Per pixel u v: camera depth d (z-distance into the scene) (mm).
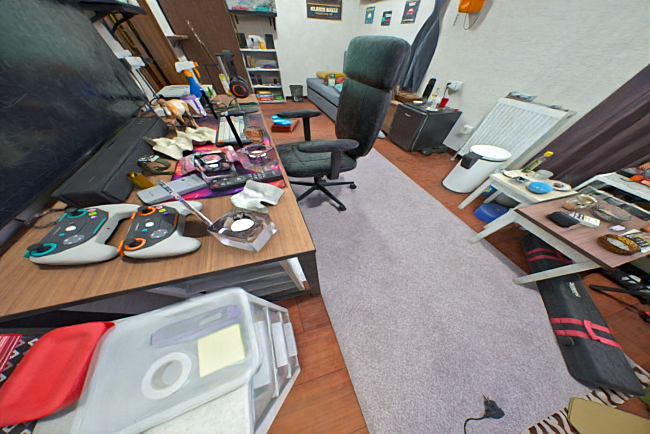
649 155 956
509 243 1211
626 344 818
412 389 686
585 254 716
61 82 495
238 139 629
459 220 1343
